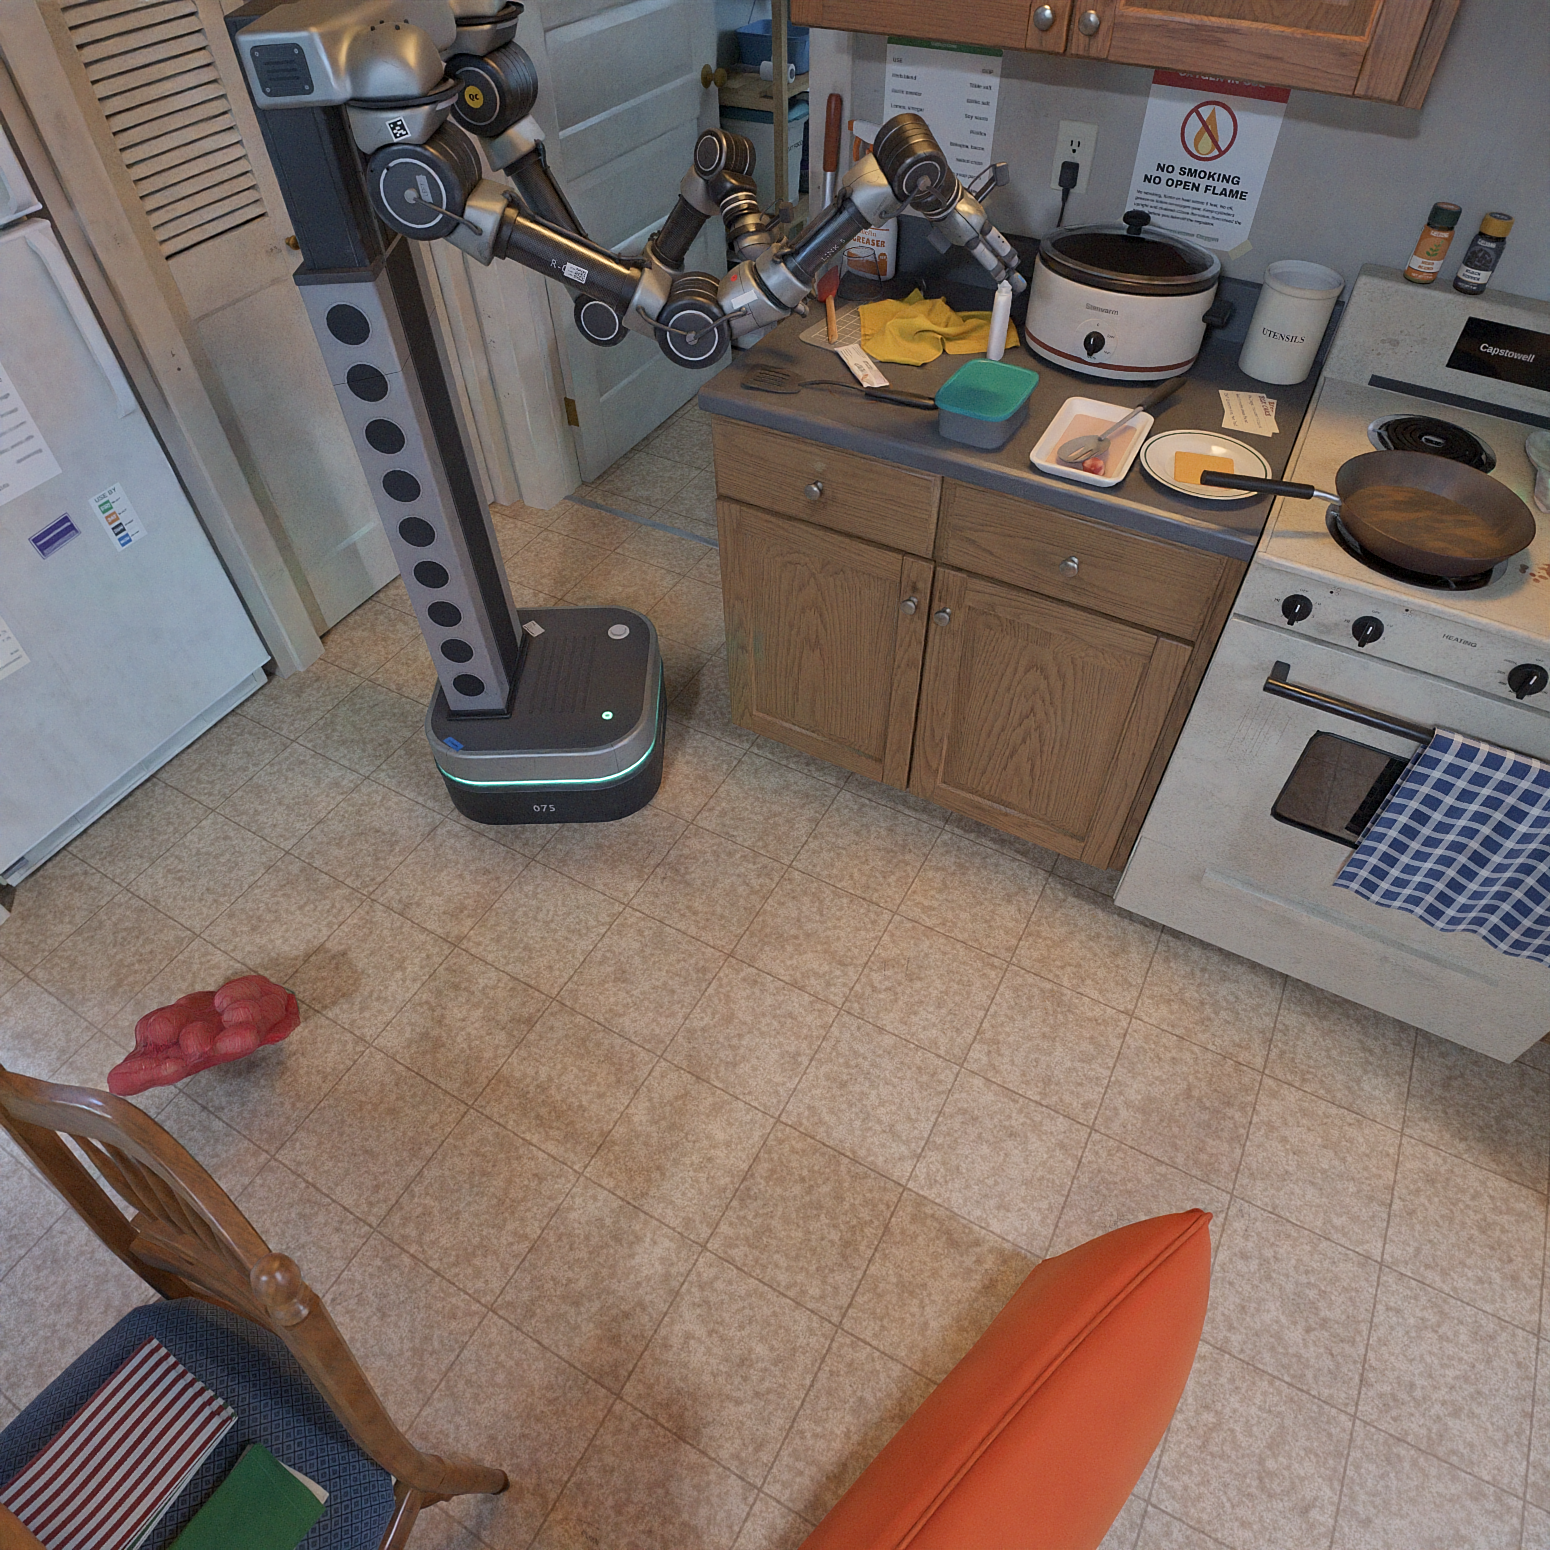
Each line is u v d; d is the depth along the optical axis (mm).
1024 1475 1016
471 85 1441
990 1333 1230
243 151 1954
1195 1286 1120
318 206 1320
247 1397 1035
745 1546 1328
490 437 2851
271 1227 1621
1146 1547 1316
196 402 2023
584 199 2596
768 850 2135
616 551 2860
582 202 2593
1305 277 1588
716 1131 1727
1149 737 1670
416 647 2595
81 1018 1881
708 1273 1571
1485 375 1520
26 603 1829
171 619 2117
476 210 1186
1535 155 1361
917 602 1722
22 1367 1472
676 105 2785
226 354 2098
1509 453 1482
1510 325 1459
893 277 1924
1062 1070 1791
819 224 1216
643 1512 1356
